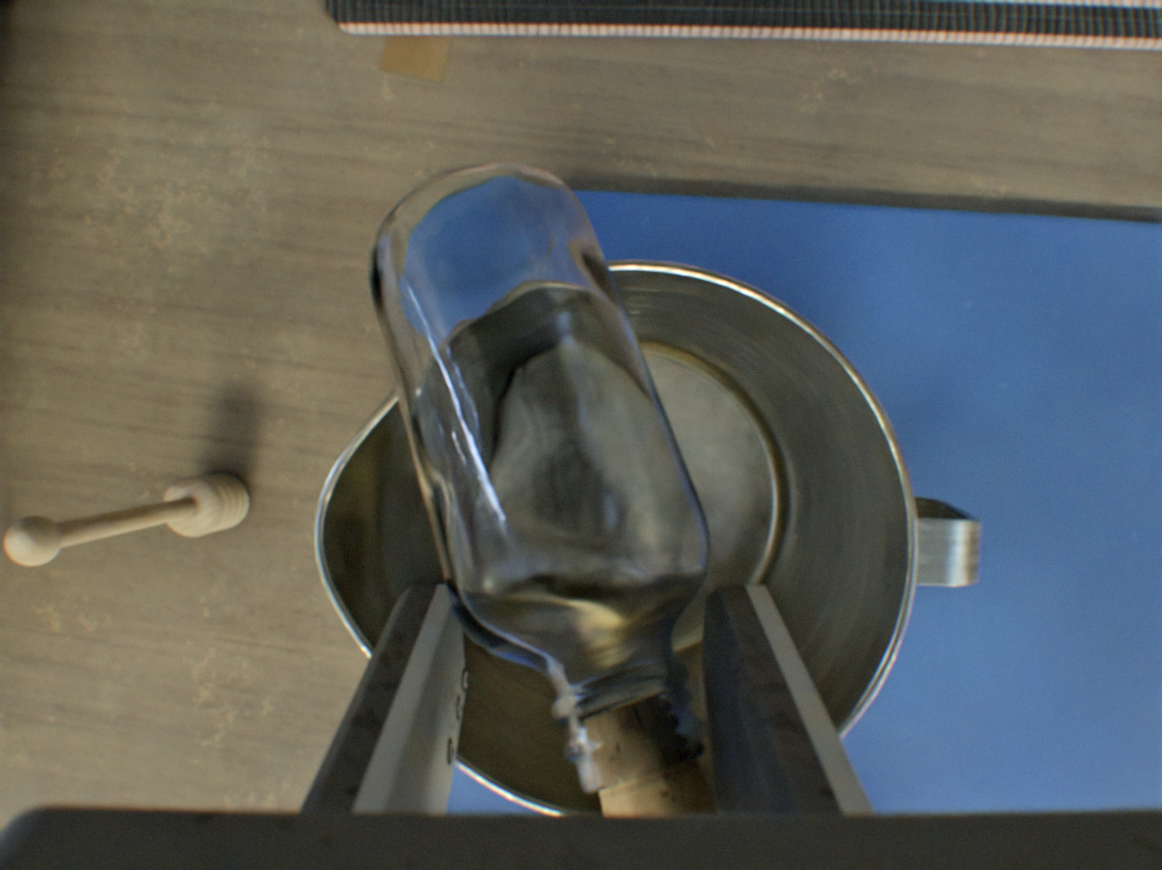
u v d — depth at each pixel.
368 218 0.309
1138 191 0.298
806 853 0.060
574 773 0.209
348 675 0.309
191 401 0.311
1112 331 0.293
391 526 0.218
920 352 0.296
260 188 0.310
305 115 0.310
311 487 0.309
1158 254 0.293
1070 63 0.299
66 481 0.313
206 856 0.060
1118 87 0.298
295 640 0.309
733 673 0.105
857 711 0.186
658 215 0.300
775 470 0.296
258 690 0.310
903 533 0.191
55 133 0.314
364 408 0.309
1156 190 0.297
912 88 0.301
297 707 0.309
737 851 0.061
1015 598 0.295
